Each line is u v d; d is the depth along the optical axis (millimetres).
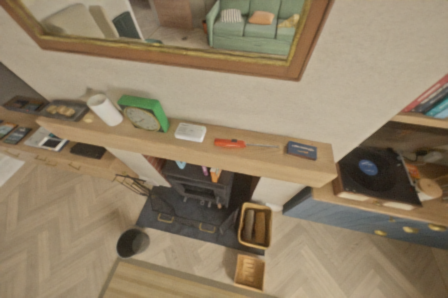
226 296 1340
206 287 1371
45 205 1742
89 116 718
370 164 983
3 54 631
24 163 2019
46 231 1606
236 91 550
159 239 1569
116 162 1409
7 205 1742
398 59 379
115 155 1337
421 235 1238
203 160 710
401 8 310
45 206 1737
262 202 1599
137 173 1654
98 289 1367
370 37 356
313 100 518
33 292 1357
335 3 323
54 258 1485
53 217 1677
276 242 1556
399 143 1069
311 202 1129
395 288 1373
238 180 1889
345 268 1447
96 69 597
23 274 1422
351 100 490
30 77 715
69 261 1473
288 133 673
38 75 693
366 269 1443
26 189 1838
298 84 482
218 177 1101
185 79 552
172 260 1478
